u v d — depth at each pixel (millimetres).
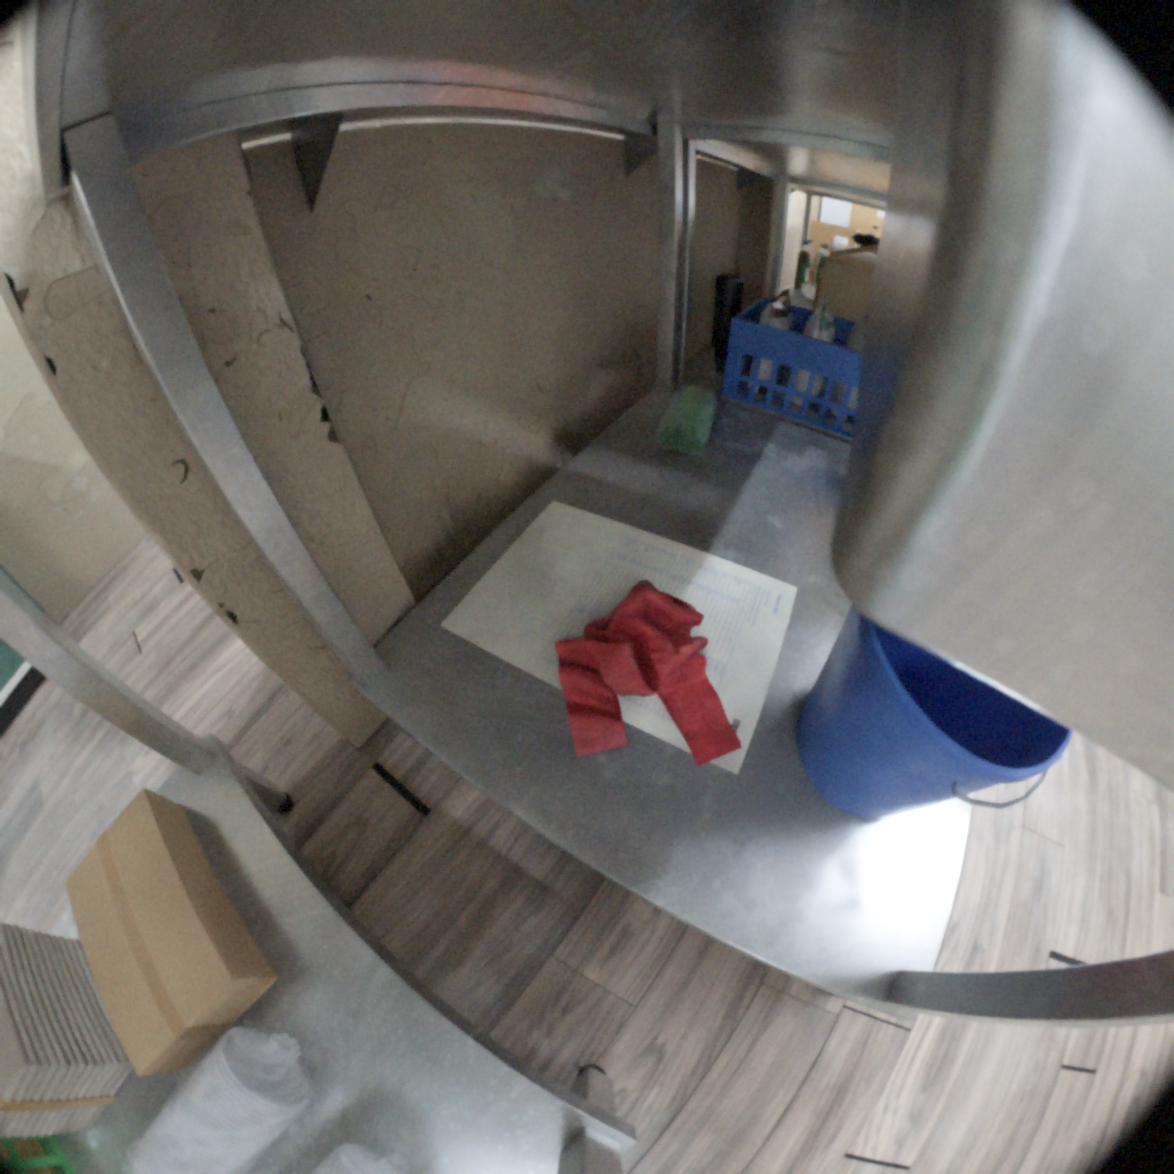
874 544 87
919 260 61
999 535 60
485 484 879
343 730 604
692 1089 307
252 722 696
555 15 139
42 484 794
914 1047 262
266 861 362
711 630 539
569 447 1092
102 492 1002
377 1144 180
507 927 473
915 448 67
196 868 323
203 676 773
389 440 633
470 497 858
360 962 300
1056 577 53
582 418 1084
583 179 669
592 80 290
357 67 171
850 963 271
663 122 505
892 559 83
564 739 468
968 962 311
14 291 108
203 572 344
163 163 146
